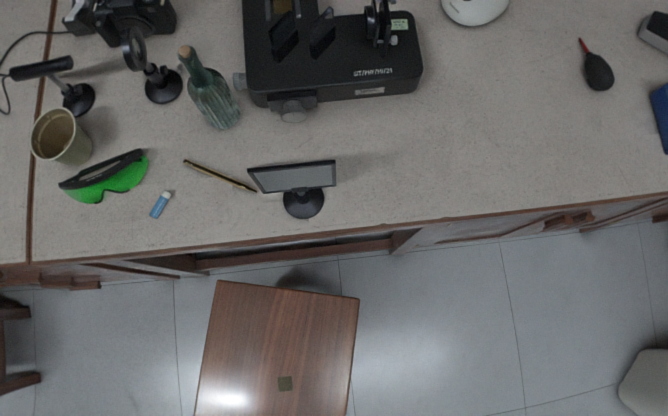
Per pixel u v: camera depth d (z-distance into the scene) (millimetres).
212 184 705
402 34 691
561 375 1437
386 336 1467
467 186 707
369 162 715
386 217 694
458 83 749
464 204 700
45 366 1423
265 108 736
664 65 768
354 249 1388
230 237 685
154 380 1426
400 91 715
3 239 680
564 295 1501
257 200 699
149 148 718
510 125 732
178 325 1469
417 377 1437
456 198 702
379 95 721
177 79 737
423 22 776
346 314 901
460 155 719
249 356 881
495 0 747
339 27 693
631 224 1561
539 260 1529
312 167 534
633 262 1527
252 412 856
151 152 716
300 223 691
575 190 707
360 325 1474
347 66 677
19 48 766
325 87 673
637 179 713
